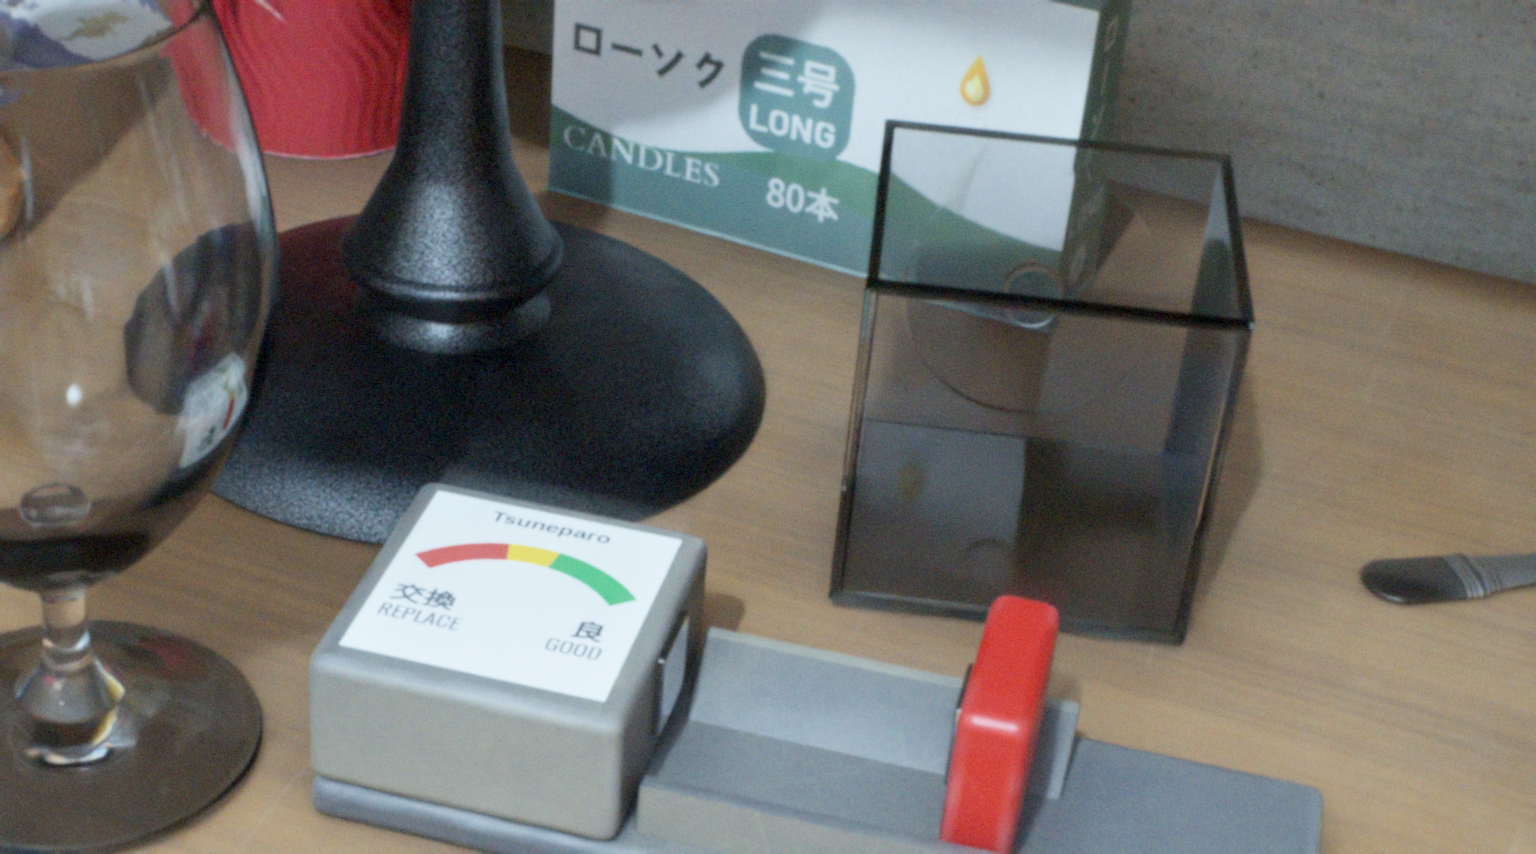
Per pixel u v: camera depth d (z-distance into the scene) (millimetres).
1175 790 486
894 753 488
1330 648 542
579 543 491
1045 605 468
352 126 700
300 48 682
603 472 564
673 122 669
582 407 575
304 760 492
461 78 560
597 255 634
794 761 486
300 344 587
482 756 458
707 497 576
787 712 493
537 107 741
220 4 682
